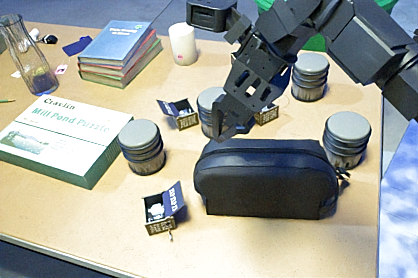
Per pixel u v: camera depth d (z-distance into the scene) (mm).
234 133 411
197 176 580
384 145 1723
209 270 584
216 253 605
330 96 870
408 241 704
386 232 721
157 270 591
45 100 861
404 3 2704
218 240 621
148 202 664
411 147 874
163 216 638
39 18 2998
